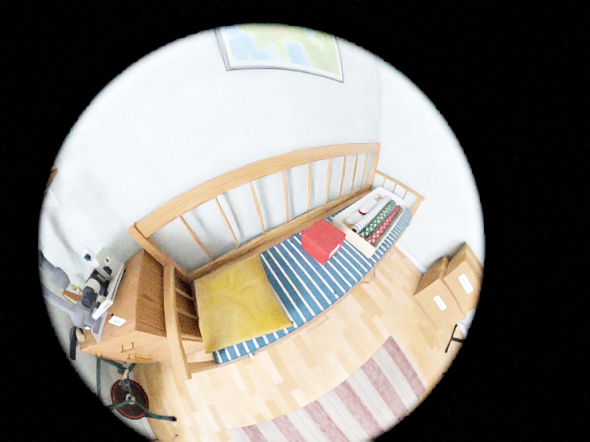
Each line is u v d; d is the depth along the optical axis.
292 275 0.634
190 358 0.798
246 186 0.609
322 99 0.390
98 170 0.216
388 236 0.627
